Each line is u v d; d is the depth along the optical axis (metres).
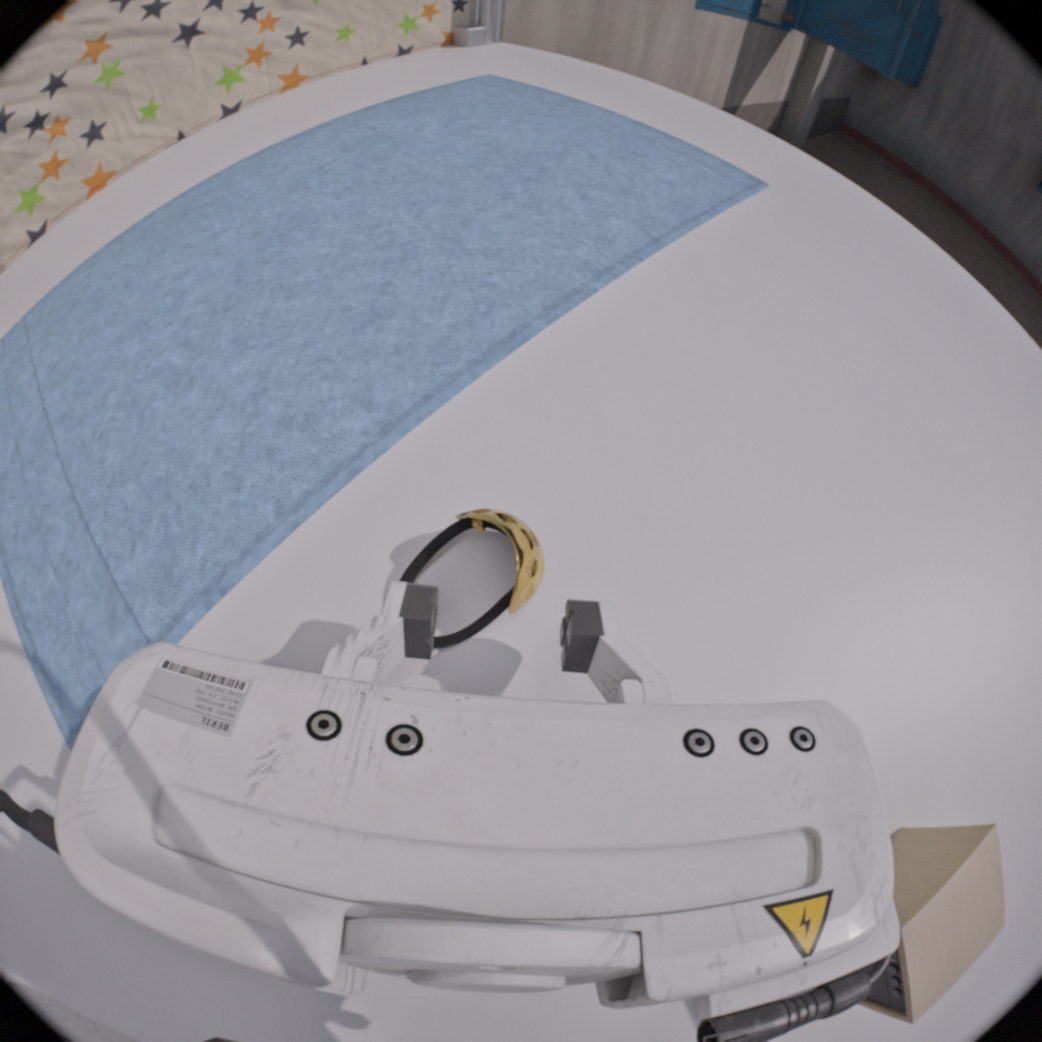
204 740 0.091
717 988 0.062
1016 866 0.139
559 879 0.083
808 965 0.063
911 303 0.332
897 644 0.201
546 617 0.198
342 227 0.295
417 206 0.308
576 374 0.250
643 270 0.294
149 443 0.215
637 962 0.066
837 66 2.113
